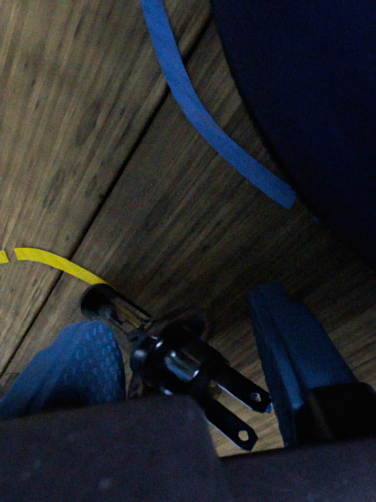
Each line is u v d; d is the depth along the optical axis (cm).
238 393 8.3
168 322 9.1
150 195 11.4
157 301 13.0
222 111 9.5
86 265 13.7
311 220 9.7
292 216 9.8
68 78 10.9
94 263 13.5
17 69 11.5
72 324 9.2
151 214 11.6
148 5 9.1
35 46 10.9
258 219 10.2
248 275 11.1
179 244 11.7
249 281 11.2
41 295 15.6
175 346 9.5
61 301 15.2
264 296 8.1
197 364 9.0
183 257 11.8
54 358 7.7
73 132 11.6
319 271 10.1
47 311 15.8
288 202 9.6
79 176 12.2
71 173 12.3
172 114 10.0
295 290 10.7
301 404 5.0
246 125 9.4
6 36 11.1
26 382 7.0
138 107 10.3
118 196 11.9
